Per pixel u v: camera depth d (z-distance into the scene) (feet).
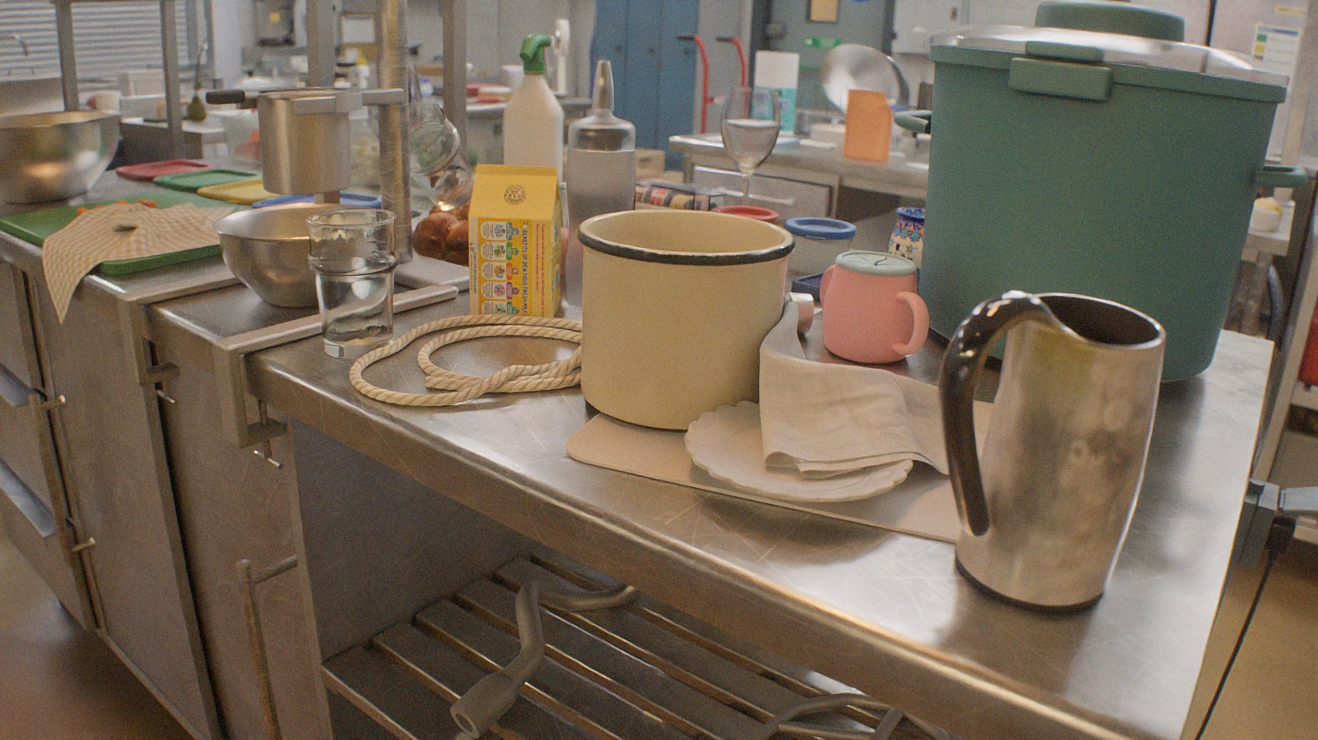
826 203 8.621
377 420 2.256
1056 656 1.418
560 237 3.112
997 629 1.491
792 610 1.583
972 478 1.474
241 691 3.908
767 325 2.170
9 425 4.920
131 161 9.841
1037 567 1.514
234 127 8.984
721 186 9.301
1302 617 6.355
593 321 2.203
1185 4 13.285
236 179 5.306
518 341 2.798
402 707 2.888
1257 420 2.395
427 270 3.345
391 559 3.226
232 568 3.576
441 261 3.476
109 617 4.782
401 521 3.222
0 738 4.800
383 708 2.877
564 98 12.820
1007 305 1.375
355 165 5.575
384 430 2.242
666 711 2.944
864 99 8.558
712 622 1.710
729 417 2.110
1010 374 1.504
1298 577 6.896
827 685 3.069
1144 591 1.593
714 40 21.001
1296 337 6.470
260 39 20.325
